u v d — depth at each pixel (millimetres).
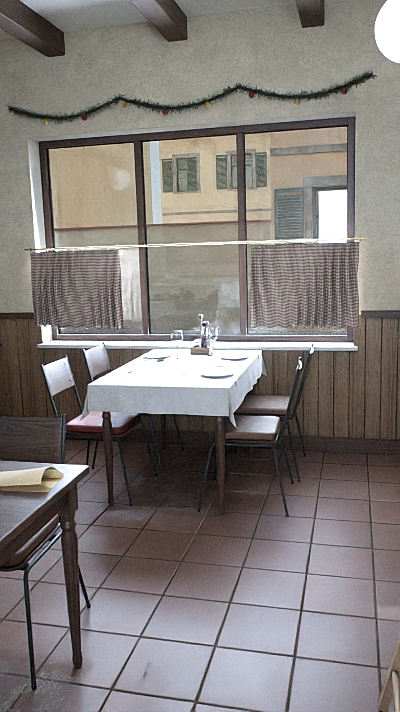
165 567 2954
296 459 4381
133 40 4377
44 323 4834
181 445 4631
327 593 2691
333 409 4473
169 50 4329
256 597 2679
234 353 4274
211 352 4432
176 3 4007
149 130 4541
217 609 2598
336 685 2131
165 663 2271
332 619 2505
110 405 3496
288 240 4293
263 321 4441
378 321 4290
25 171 4736
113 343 4830
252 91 4186
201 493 3553
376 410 4394
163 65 4356
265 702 2062
